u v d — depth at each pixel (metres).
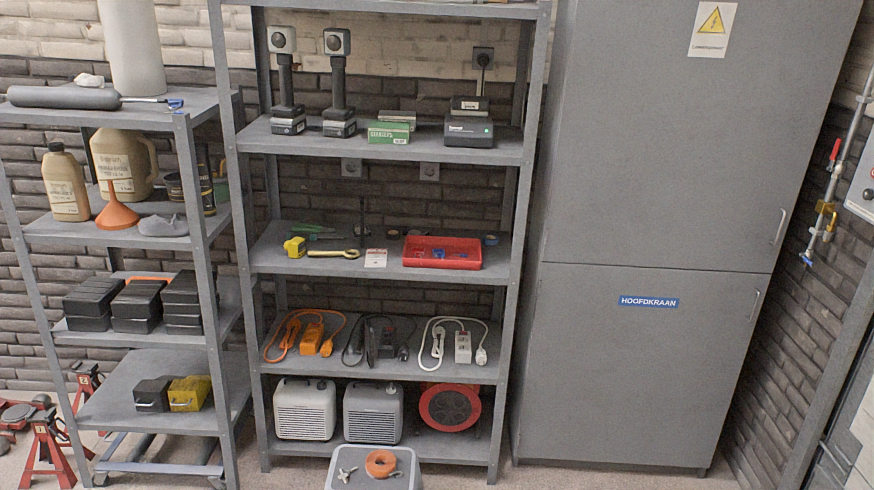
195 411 2.119
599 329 2.029
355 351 2.153
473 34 1.929
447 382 2.057
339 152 1.712
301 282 2.353
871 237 1.672
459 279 1.880
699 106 1.696
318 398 2.157
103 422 2.057
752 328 2.008
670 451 2.252
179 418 2.088
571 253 1.908
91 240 1.741
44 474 2.151
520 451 2.276
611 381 2.121
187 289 1.881
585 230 1.872
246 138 1.753
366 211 2.214
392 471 1.993
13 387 2.616
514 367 2.439
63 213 1.812
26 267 1.782
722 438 2.460
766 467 2.127
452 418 2.246
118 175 1.944
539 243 1.976
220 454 2.337
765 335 2.170
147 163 2.015
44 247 2.314
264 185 2.181
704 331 2.019
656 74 1.662
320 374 2.058
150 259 2.331
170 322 1.909
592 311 1.999
